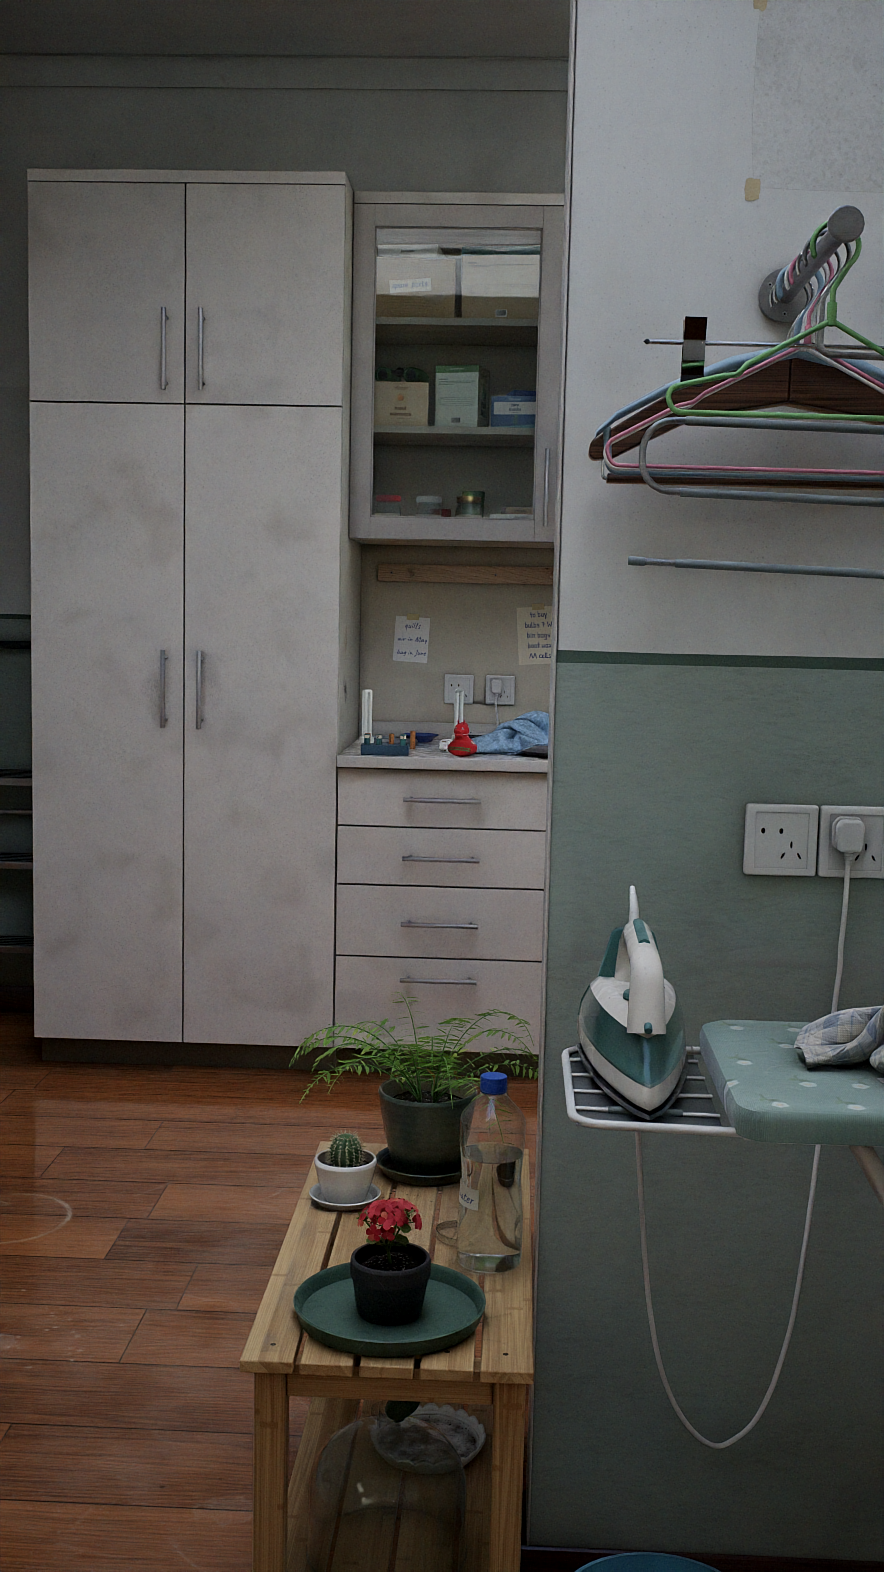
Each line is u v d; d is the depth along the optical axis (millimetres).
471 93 4396
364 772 4058
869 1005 1868
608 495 1814
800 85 1753
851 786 1839
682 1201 1905
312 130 4426
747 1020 1720
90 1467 2263
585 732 1846
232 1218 3193
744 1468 1940
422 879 4083
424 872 4080
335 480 3976
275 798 4076
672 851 1857
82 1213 3200
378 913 4098
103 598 4036
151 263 3936
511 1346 1697
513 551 4519
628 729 1843
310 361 3946
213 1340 2662
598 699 1841
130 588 4030
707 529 1813
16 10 4057
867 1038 1535
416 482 4501
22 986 4741
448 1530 1871
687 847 1856
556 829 1860
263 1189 3355
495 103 4396
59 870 4123
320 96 4415
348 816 4072
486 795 4050
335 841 4086
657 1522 1953
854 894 1853
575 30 1760
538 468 4128
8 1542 2079
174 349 3957
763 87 1755
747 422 1548
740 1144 1894
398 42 4224
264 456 3978
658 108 1763
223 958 4130
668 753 1844
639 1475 1947
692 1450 1940
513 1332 1730
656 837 1856
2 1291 2832
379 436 4275
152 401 3974
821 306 1533
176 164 4453
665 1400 1935
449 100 4401
